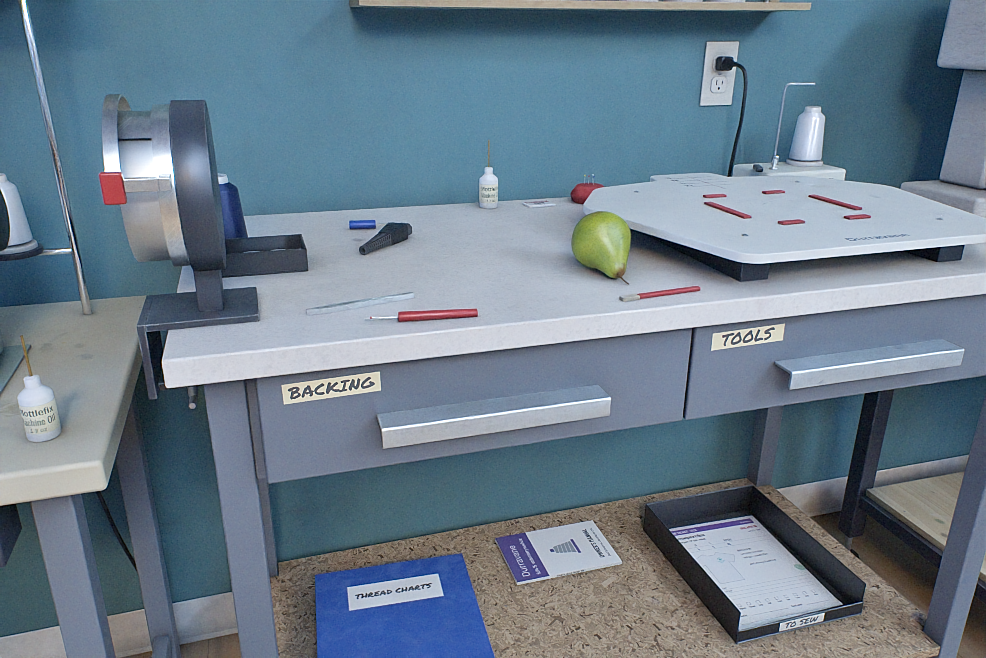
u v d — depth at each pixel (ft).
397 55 4.246
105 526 4.708
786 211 3.565
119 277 4.226
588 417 2.827
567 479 5.637
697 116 4.915
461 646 4.023
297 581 4.735
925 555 5.186
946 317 3.336
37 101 3.828
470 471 5.359
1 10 3.660
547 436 2.939
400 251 3.507
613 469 5.732
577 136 4.722
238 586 2.828
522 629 4.364
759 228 3.257
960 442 6.764
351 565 4.876
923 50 5.241
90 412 2.867
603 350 2.876
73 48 3.794
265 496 4.575
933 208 3.625
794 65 4.992
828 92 5.138
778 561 4.917
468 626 4.157
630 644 4.264
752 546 5.056
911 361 3.212
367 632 4.114
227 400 2.565
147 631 5.031
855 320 3.191
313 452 2.669
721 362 3.062
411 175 4.502
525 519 5.340
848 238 3.098
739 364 3.093
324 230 3.867
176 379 2.373
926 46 5.236
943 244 3.124
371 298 2.831
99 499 4.259
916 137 5.478
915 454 6.650
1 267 4.040
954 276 3.186
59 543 2.757
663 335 2.933
